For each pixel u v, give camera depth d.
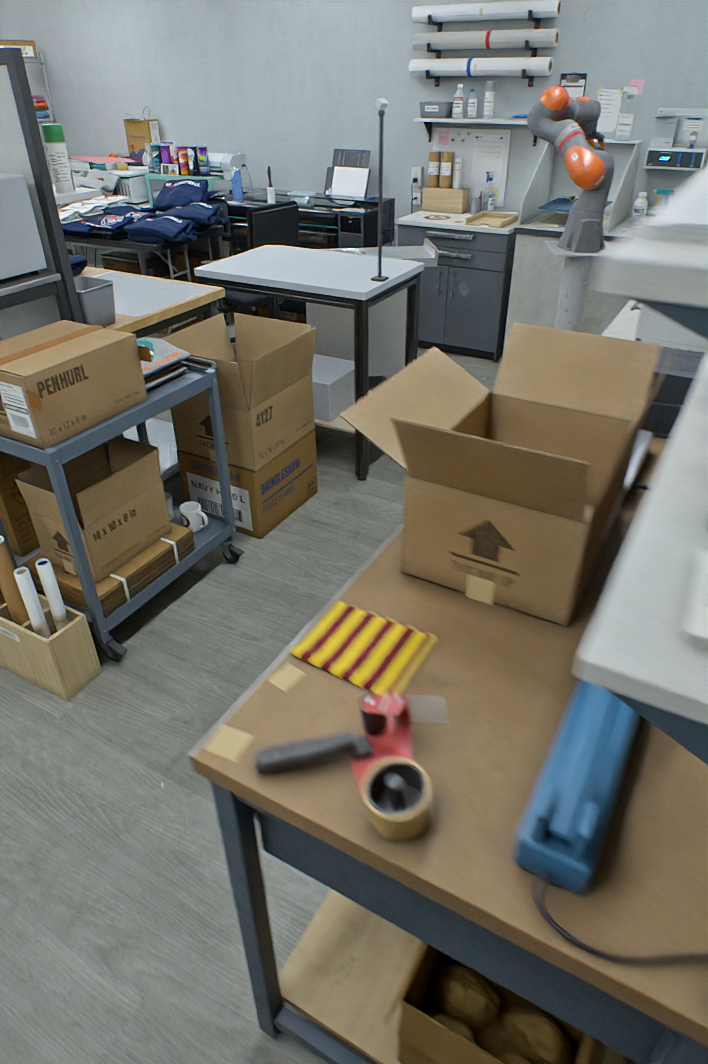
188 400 2.785
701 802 0.889
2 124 2.148
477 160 4.620
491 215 4.558
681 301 0.387
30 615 2.099
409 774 0.880
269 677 1.079
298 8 4.723
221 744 0.971
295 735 0.984
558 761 0.874
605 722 0.800
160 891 1.708
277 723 1.003
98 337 2.096
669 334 1.909
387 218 4.832
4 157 2.212
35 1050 1.433
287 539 2.985
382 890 0.979
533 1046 1.261
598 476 1.441
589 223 3.417
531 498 1.058
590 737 0.797
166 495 2.808
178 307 2.806
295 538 2.991
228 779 0.932
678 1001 0.700
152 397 2.263
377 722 0.954
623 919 0.768
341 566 2.819
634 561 0.654
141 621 2.548
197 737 2.102
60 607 2.146
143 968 1.562
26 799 1.928
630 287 0.396
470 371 4.621
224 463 2.599
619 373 1.362
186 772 1.998
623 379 1.358
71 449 1.958
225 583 2.732
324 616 1.198
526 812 0.879
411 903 0.956
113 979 1.544
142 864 1.767
